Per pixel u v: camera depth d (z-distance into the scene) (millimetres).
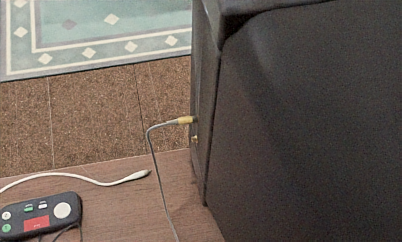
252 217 505
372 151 348
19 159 1364
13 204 750
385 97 356
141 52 1581
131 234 746
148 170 806
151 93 1499
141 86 1513
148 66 1557
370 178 348
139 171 795
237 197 536
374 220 351
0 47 1579
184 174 803
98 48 1586
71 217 740
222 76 433
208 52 458
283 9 376
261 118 379
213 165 594
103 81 1520
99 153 1379
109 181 794
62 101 1474
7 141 1394
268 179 412
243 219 545
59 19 1650
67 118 1441
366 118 350
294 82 358
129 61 1561
